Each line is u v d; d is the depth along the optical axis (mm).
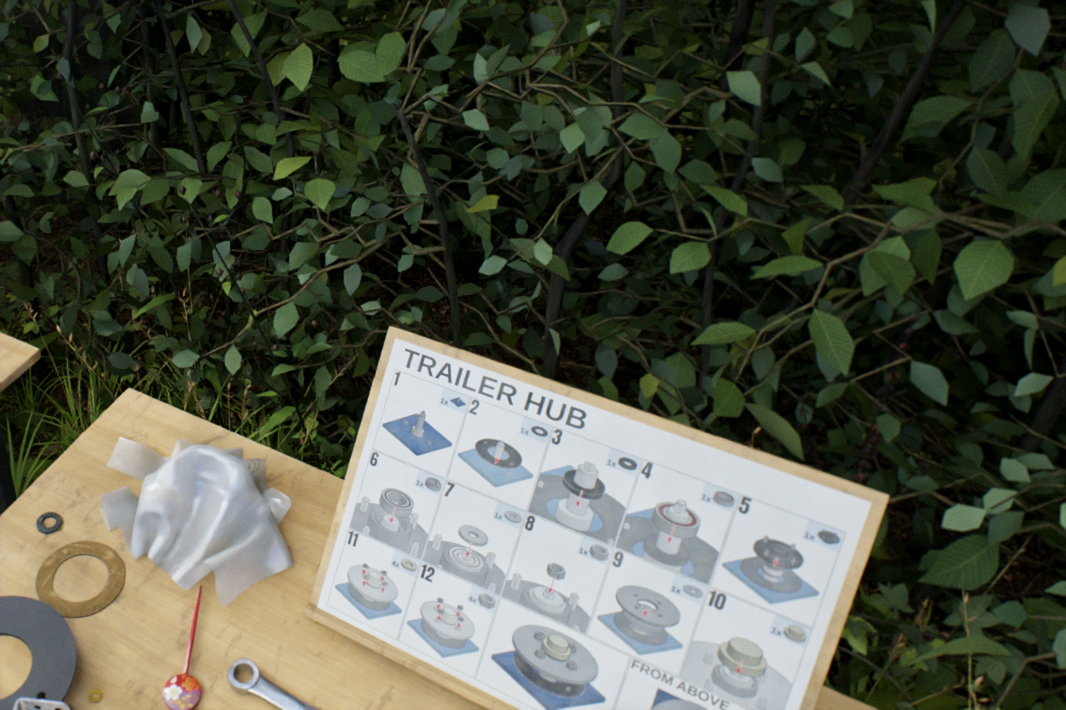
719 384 1016
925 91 1430
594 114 1037
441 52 1624
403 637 933
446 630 914
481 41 2512
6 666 917
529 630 879
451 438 917
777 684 786
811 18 1747
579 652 858
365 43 1652
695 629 815
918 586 1535
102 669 944
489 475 900
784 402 1541
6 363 1340
